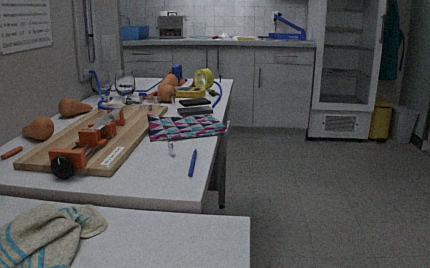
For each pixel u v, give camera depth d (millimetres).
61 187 610
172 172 680
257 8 3025
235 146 2819
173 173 676
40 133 820
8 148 795
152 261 453
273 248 1558
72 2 1133
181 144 829
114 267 437
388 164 2450
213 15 3089
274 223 1758
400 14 2891
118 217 555
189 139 863
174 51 2688
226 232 520
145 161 731
